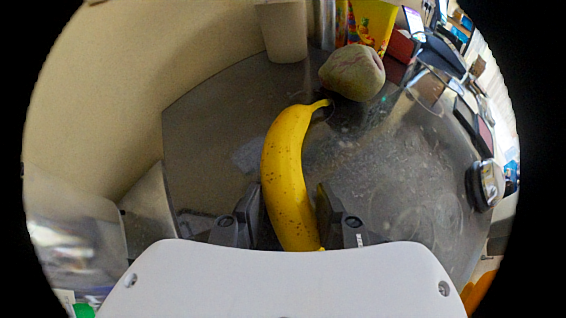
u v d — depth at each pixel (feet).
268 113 0.566
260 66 0.738
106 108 0.492
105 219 0.471
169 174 0.552
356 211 0.367
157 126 0.861
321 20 0.534
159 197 0.916
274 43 0.597
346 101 0.523
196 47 0.614
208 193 0.479
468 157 0.279
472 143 0.282
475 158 0.255
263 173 0.363
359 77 0.356
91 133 0.489
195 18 0.460
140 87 0.582
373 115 0.474
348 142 0.453
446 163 0.322
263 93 0.624
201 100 0.712
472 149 0.275
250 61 0.792
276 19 0.460
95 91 0.365
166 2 0.289
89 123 0.441
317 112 0.524
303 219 0.294
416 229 0.290
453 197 0.268
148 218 0.866
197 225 0.440
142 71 0.521
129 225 0.881
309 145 0.476
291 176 0.334
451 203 0.264
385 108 0.477
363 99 0.439
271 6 0.397
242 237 0.233
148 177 1.026
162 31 0.418
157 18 0.338
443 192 0.293
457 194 0.262
